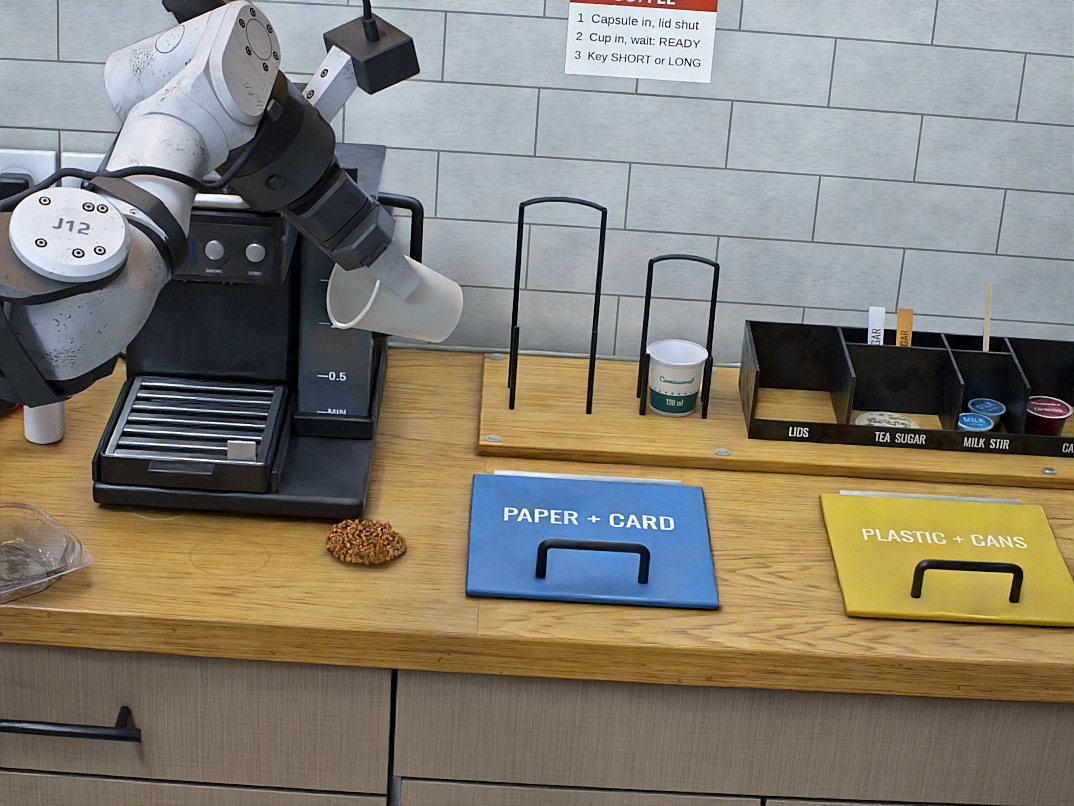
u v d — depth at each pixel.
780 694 1.905
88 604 1.854
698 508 2.070
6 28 2.235
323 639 1.854
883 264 2.345
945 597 1.945
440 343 2.385
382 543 1.958
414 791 1.949
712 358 2.209
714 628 1.889
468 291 2.359
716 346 2.386
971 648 1.884
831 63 2.252
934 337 2.292
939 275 2.350
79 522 1.983
